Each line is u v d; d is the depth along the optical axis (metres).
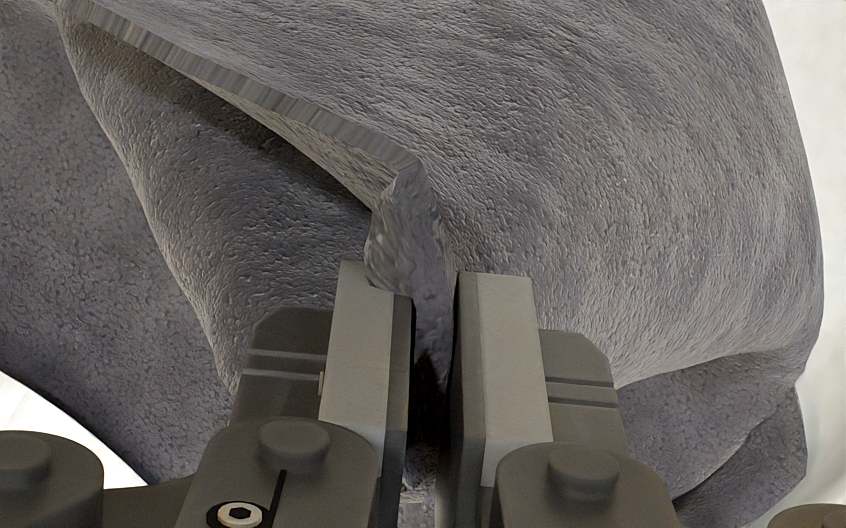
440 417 0.153
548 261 0.187
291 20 0.209
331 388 0.133
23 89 0.302
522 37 0.223
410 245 0.150
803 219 0.261
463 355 0.141
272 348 0.148
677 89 0.235
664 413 0.302
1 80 0.302
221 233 0.222
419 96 0.196
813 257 0.266
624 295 0.204
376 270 0.152
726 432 0.301
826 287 0.308
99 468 0.115
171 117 0.243
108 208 0.306
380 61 0.203
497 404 0.133
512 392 0.135
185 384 0.307
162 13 0.190
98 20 0.171
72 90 0.302
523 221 0.186
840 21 0.298
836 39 0.299
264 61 0.187
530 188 0.191
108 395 0.304
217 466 0.117
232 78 0.157
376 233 0.151
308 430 0.120
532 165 0.195
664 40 0.245
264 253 0.219
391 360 0.138
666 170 0.219
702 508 0.300
